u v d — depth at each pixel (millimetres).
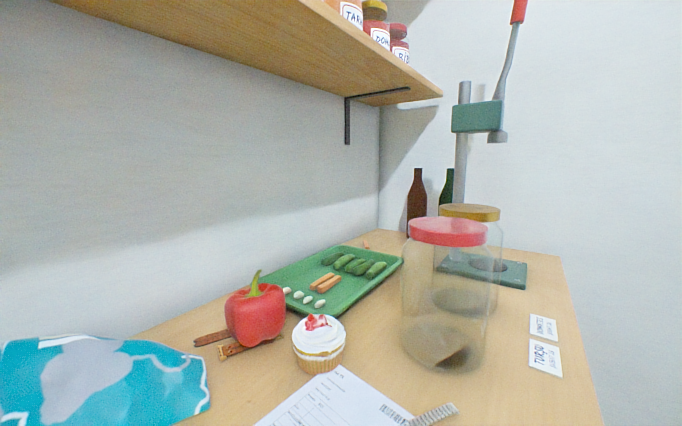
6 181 301
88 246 361
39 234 324
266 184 595
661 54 585
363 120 902
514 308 454
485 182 817
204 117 473
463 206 460
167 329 406
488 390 293
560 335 384
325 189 766
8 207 303
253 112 553
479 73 788
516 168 766
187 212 462
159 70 411
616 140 642
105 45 359
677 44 570
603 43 633
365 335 388
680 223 601
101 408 241
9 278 308
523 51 722
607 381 711
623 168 642
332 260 640
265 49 454
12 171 303
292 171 656
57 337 267
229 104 509
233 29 384
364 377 313
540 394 288
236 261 549
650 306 646
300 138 669
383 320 423
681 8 561
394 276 583
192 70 450
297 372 321
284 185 638
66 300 348
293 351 356
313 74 588
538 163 735
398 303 473
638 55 604
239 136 531
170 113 429
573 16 657
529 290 515
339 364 333
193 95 455
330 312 403
